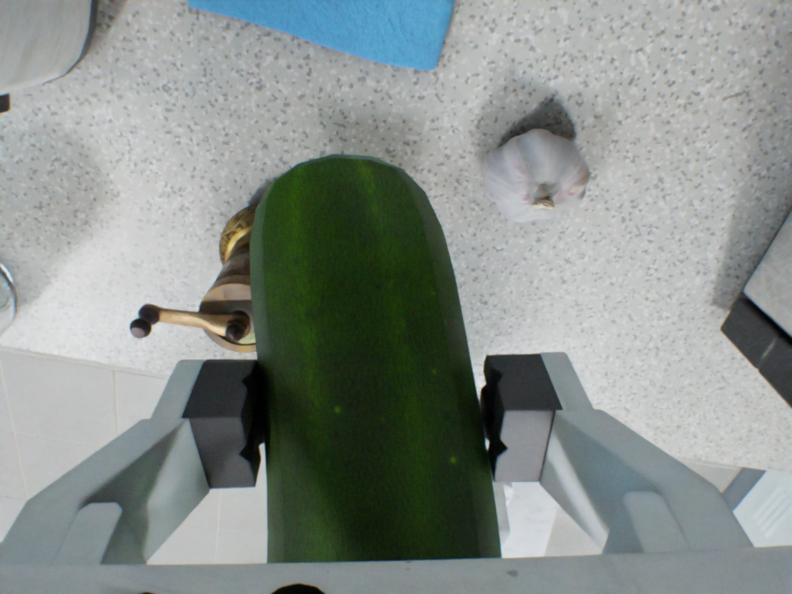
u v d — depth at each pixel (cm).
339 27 29.1
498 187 31.3
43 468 178.5
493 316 40.0
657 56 30.8
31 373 157.5
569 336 40.9
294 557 8.7
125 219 36.1
